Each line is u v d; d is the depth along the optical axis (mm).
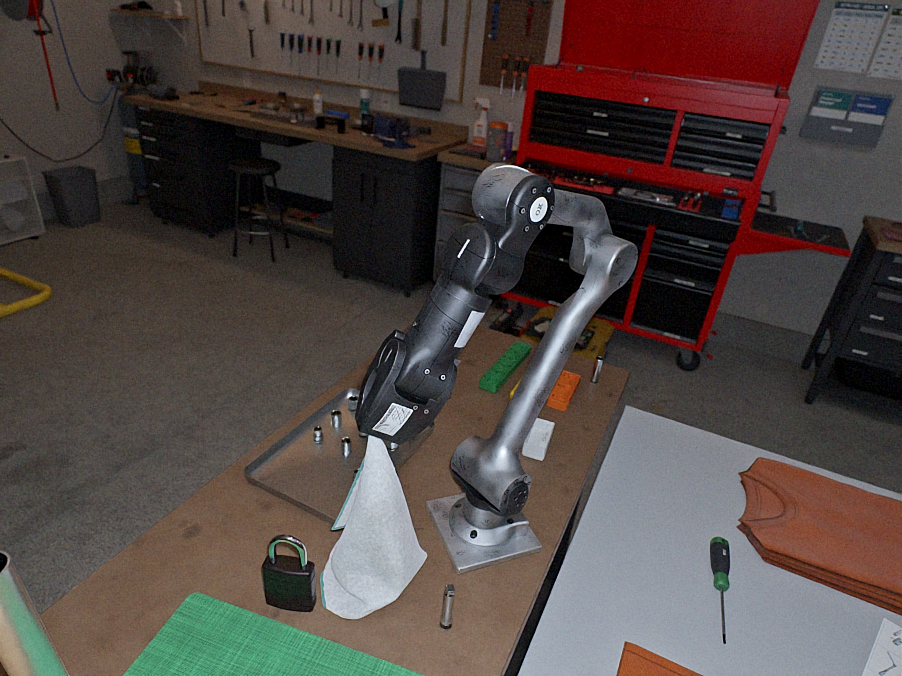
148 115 3990
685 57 2980
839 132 2803
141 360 2829
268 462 998
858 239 2964
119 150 4697
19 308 1889
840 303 3038
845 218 2980
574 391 1260
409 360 641
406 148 3246
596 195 2537
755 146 2577
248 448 2350
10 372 2652
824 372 2909
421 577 827
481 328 1501
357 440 1069
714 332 3369
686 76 2987
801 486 1172
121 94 4577
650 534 1068
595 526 1074
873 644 907
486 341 1443
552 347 804
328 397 1182
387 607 780
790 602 963
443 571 839
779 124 2488
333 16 3741
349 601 780
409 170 3274
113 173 4708
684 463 1254
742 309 3390
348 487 964
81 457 2223
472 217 3424
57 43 4055
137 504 2047
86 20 4182
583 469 1058
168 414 2491
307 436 1067
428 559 855
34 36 3914
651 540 1056
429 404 675
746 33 2799
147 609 747
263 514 902
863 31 2649
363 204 3504
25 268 3594
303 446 1042
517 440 827
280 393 2694
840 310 2995
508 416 829
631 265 785
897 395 2892
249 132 3663
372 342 3174
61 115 4218
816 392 2965
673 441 1319
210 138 3981
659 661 847
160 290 3493
